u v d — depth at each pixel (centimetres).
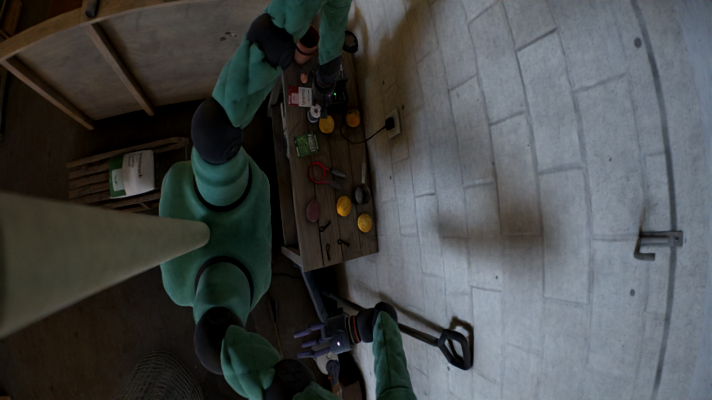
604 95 31.6
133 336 136.3
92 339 121.4
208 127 43.3
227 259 60.3
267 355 40.5
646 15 19.8
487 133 61.2
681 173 19.1
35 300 5.7
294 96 111.3
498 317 62.7
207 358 41.5
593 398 34.8
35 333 96.9
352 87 123.5
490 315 65.5
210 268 56.9
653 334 23.9
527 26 44.2
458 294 77.7
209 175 50.9
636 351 26.9
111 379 124.9
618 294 31.8
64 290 8.0
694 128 15.8
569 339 42.3
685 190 18.6
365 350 155.9
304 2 40.6
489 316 65.9
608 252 34.1
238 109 44.4
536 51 43.8
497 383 62.8
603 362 33.8
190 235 38.8
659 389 20.7
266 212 70.0
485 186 64.2
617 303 31.9
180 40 100.5
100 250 11.5
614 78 28.9
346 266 170.3
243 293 56.2
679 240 19.9
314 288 161.5
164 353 145.2
